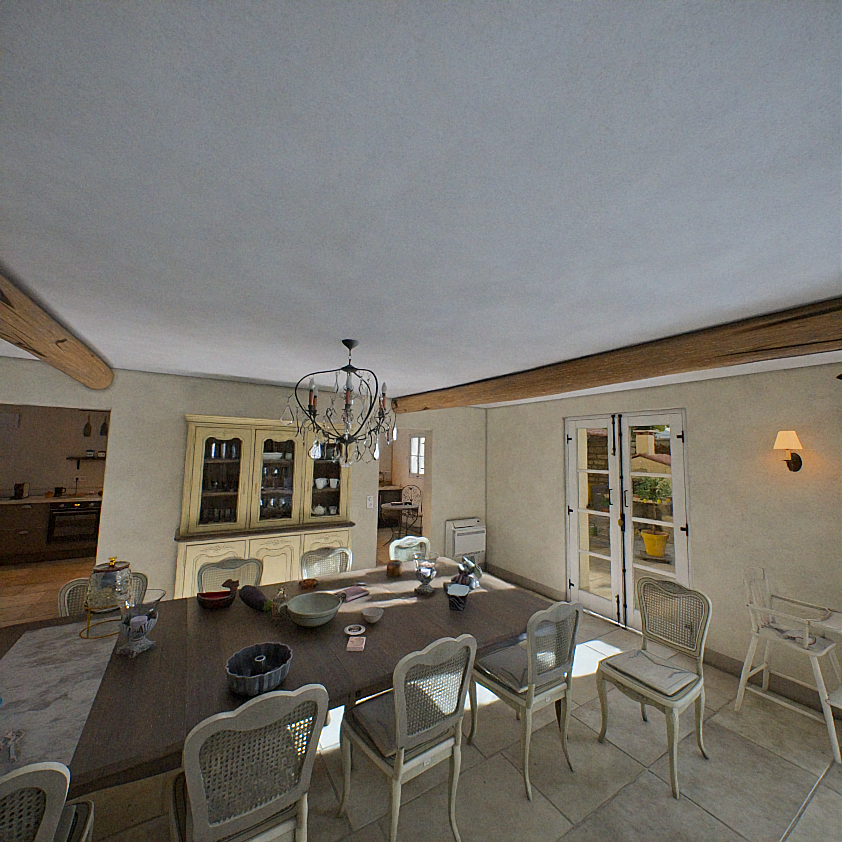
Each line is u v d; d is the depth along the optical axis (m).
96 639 1.865
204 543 3.223
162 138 0.840
